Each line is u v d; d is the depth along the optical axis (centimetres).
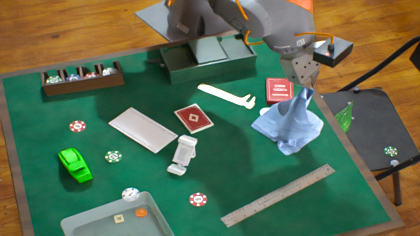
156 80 147.8
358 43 253.5
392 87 237.3
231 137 136.4
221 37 149.3
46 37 255.3
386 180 209.1
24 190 127.4
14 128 138.0
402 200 203.9
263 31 99.4
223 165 131.5
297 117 126.3
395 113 174.9
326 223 122.3
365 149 166.4
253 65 148.9
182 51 148.4
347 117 156.4
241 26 100.6
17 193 126.9
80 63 151.7
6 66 244.2
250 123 139.1
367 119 173.4
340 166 131.4
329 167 131.2
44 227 121.5
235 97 143.9
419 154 153.8
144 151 133.8
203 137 136.4
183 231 121.0
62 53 249.2
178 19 176.6
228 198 126.0
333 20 262.8
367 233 121.0
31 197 126.1
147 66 150.8
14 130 137.6
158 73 149.3
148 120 139.1
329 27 259.9
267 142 135.5
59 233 120.7
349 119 158.6
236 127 138.3
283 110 131.3
